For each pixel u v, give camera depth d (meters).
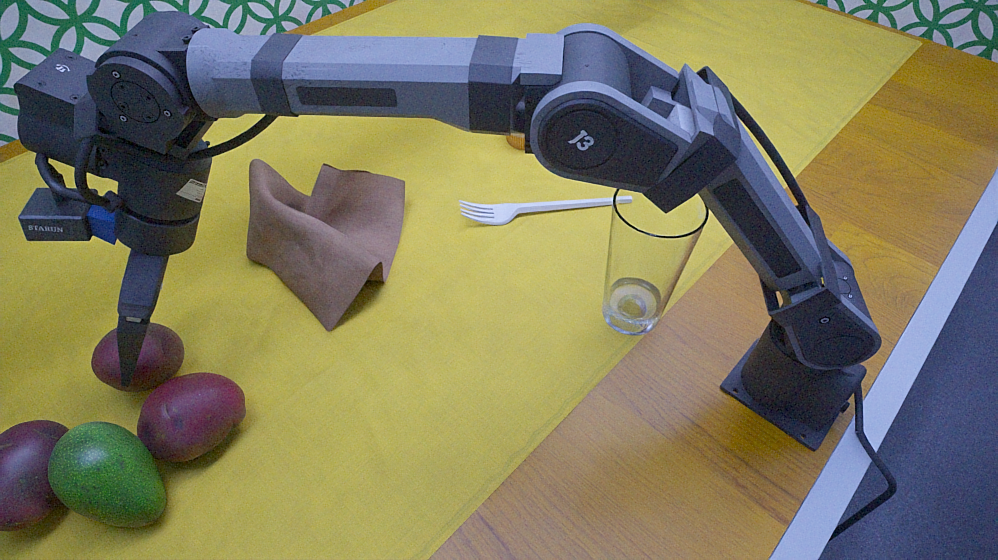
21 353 0.590
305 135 0.845
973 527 1.241
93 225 0.431
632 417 0.545
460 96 0.335
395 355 0.590
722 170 0.340
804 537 0.475
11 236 0.704
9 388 0.562
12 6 0.757
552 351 0.594
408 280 0.658
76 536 0.470
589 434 0.534
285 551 0.464
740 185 0.361
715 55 1.007
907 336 0.612
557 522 0.481
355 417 0.544
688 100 0.379
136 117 0.357
